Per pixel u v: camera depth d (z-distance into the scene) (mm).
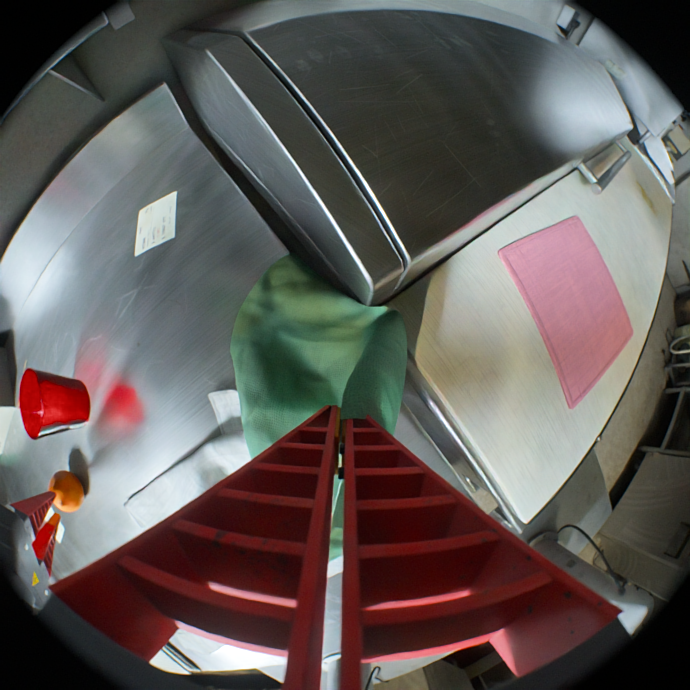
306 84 119
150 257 241
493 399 223
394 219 163
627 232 263
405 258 176
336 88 125
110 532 192
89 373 221
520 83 155
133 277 238
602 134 219
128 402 218
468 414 221
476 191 175
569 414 220
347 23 103
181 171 260
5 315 199
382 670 283
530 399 223
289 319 228
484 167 171
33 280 231
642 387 1127
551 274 240
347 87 126
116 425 214
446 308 235
